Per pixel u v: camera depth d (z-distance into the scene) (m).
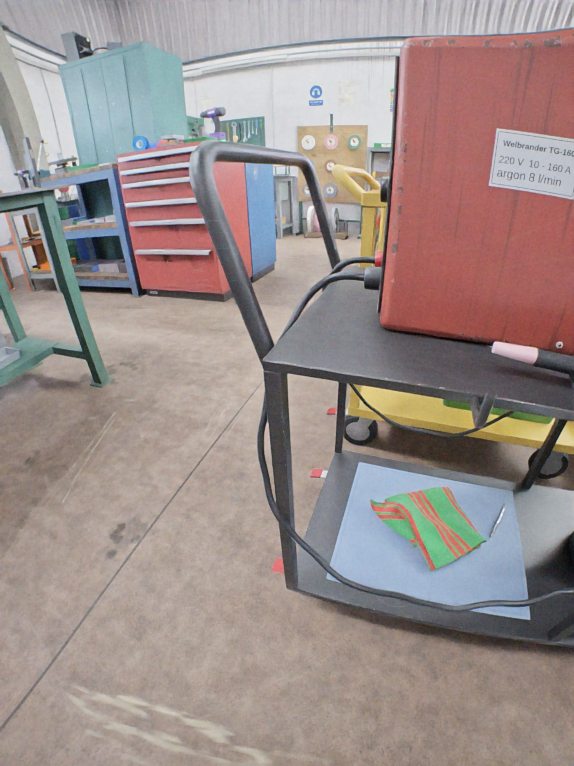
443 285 0.331
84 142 2.305
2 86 2.645
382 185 0.367
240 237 2.268
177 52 3.830
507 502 0.746
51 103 3.172
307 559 0.646
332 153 4.005
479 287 0.320
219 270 2.101
